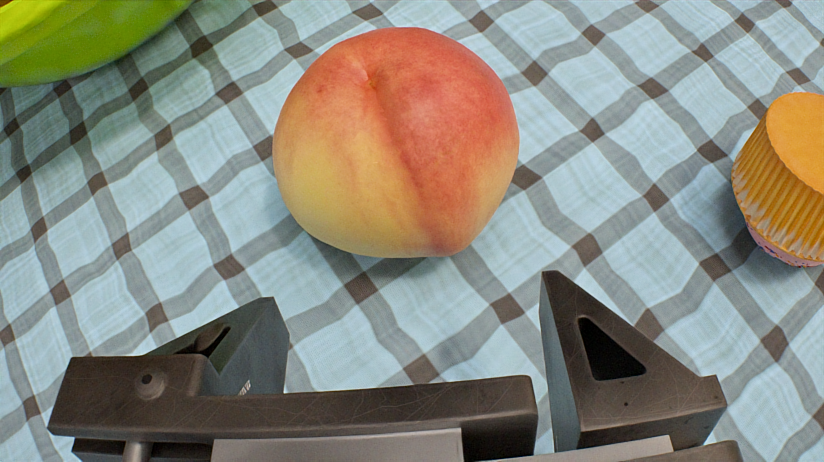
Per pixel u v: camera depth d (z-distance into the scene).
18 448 0.203
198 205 0.239
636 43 0.255
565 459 0.085
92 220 0.241
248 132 0.251
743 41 0.252
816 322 0.201
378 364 0.210
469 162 0.165
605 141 0.235
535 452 0.194
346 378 0.208
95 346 0.218
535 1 0.268
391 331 0.213
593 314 0.127
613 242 0.220
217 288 0.225
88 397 0.091
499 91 0.177
